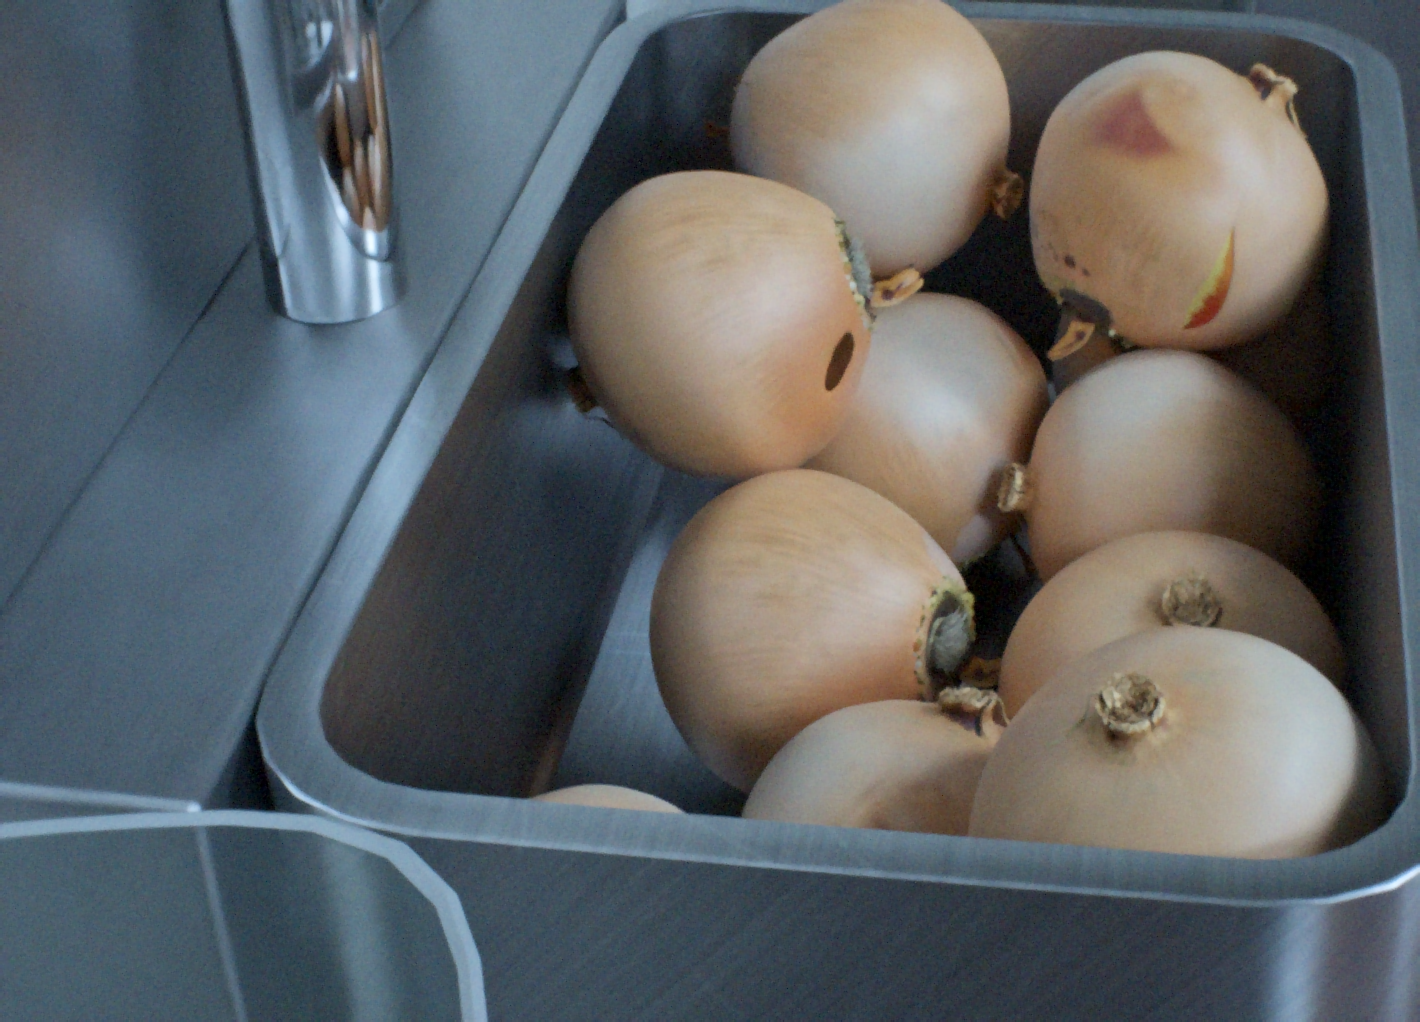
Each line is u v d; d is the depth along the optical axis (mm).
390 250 591
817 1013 450
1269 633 558
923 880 427
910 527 611
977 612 700
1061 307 667
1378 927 424
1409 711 457
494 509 595
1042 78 734
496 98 693
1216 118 626
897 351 670
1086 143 634
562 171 653
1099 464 631
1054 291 661
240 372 576
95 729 469
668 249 614
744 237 616
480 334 585
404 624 529
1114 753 461
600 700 675
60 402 523
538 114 683
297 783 454
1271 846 449
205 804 453
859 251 648
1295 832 451
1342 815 456
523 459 620
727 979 449
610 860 437
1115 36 722
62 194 516
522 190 647
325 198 573
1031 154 749
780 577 589
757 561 592
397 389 566
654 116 741
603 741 660
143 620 497
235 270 617
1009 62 733
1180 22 718
